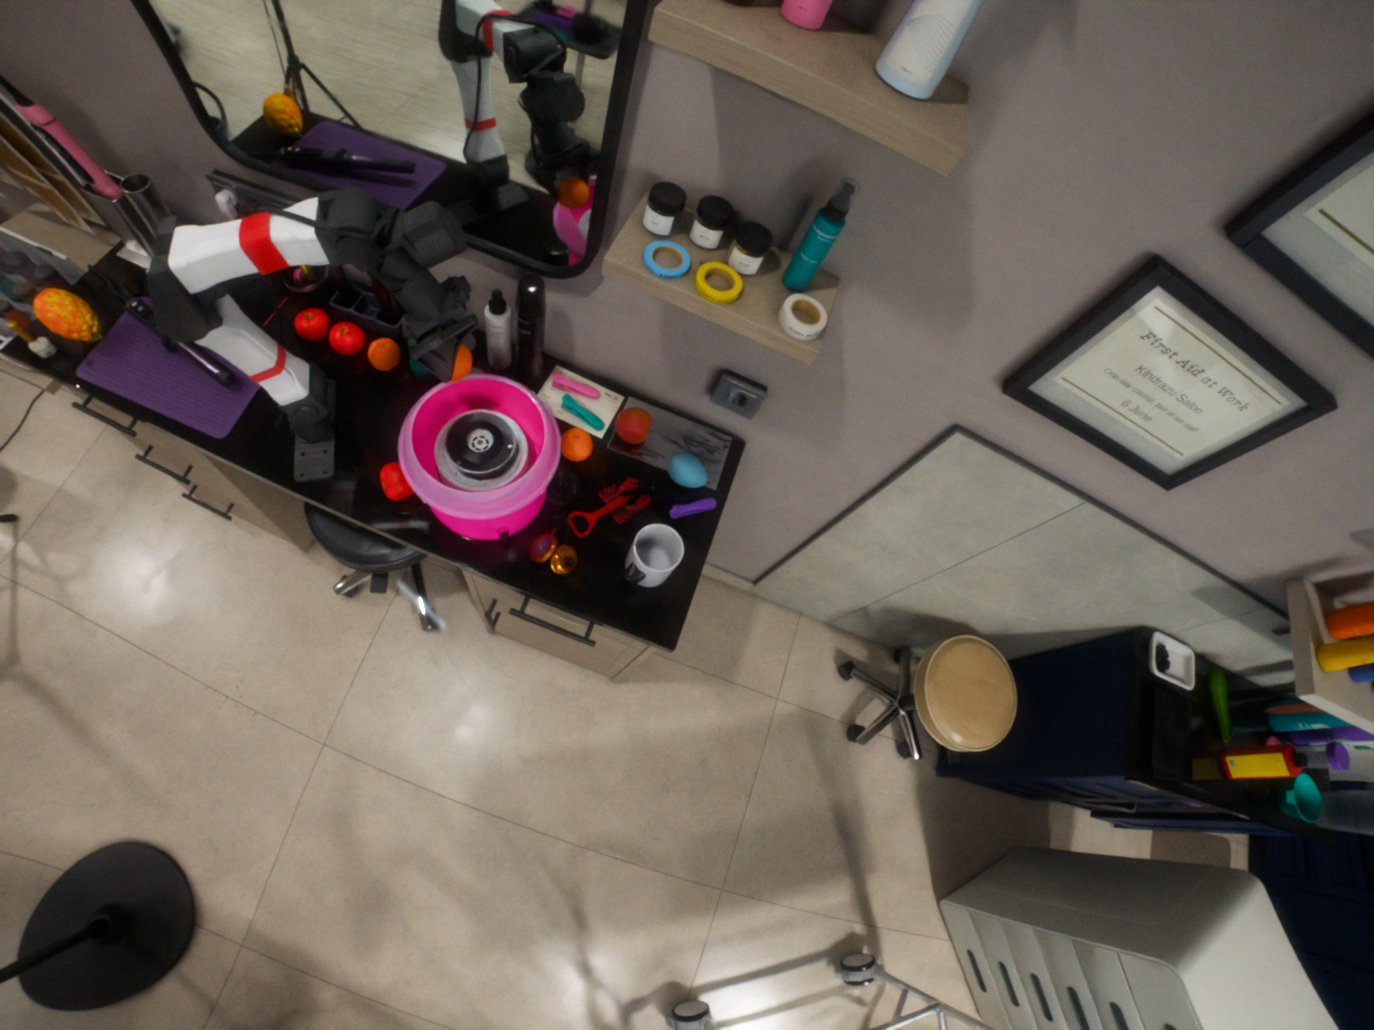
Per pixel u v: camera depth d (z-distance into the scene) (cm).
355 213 57.5
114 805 120.7
